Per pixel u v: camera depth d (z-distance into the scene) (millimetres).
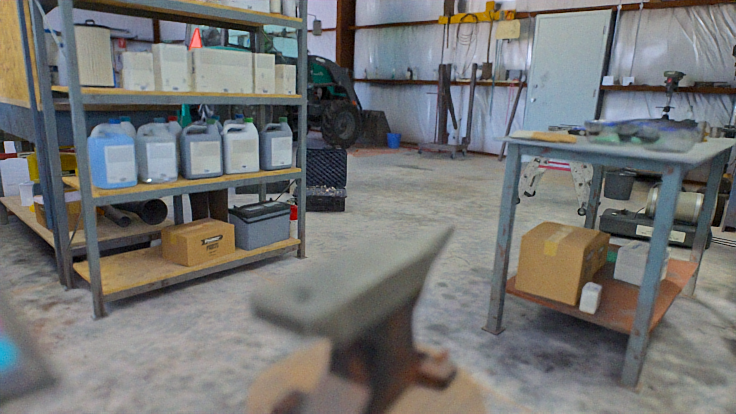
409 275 755
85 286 2359
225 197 3010
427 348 992
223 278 2528
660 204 1561
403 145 8962
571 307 1904
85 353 1789
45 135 2178
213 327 2019
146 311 2133
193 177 2277
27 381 422
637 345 1679
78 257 2732
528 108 7196
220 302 2251
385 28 9106
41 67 2049
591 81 6528
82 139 1864
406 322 782
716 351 2004
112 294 2073
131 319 2056
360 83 9766
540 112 7079
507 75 7432
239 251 2601
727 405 1648
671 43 5994
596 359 1902
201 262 2402
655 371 1836
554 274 1944
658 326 2204
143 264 2360
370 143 8715
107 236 2515
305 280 647
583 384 1732
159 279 2222
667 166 1531
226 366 1746
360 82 9766
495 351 1928
